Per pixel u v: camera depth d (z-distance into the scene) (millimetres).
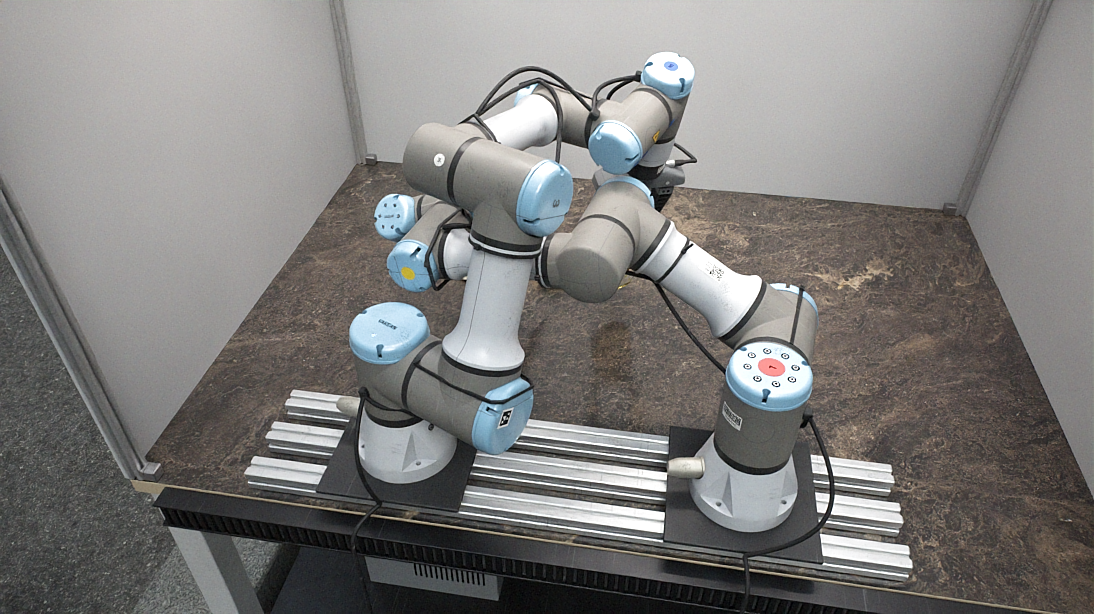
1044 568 926
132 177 967
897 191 1530
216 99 1128
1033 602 893
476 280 799
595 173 1084
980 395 1147
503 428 841
